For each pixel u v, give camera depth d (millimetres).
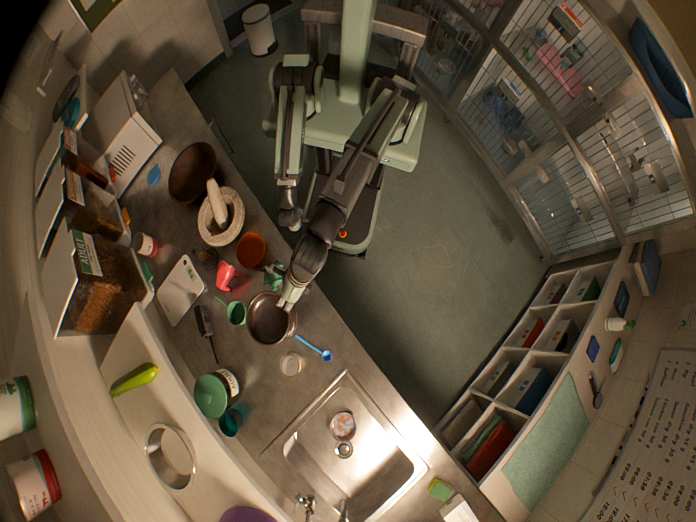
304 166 1879
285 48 1861
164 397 462
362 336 1920
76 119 340
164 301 861
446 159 2071
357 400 1170
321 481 1050
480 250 2093
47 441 120
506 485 1137
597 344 1248
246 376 934
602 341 1275
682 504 418
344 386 993
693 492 392
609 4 609
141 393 449
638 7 438
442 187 2055
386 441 1186
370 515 996
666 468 613
